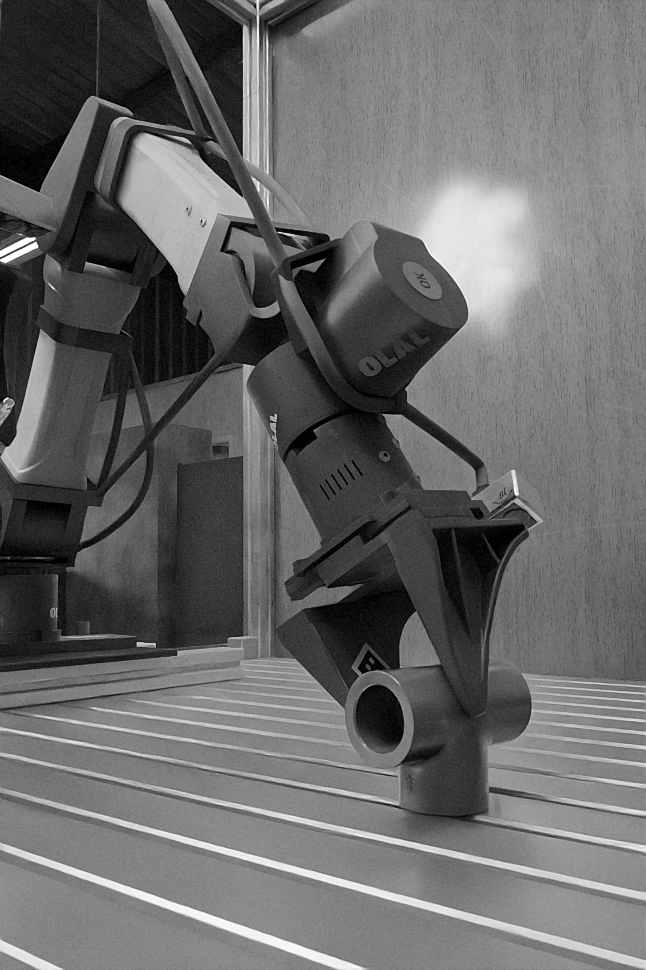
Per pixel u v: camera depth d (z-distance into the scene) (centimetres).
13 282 61.0
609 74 87.8
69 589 533.3
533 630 88.5
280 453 44.4
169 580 483.9
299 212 52.7
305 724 57.8
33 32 698.1
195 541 464.7
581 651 85.1
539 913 24.6
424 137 102.0
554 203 90.6
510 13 95.8
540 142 92.2
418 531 36.0
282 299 42.6
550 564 87.9
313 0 114.6
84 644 76.4
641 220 84.5
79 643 76.1
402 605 45.8
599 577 84.5
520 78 94.4
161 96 733.1
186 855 30.1
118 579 501.1
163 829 33.4
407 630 98.3
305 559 39.6
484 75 97.4
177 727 57.1
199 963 21.6
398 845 31.6
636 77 86.0
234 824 34.0
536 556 88.9
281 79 118.2
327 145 111.8
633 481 83.1
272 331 45.5
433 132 101.3
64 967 21.4
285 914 24.7
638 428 83.2
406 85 104.3
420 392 99.7
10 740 52.9
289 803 37.1
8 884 27.4
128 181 58.9
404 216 103.0
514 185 93.9
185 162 56.2
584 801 37.0
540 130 92.3
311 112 114.1
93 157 60.8
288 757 47.6
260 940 23.2
